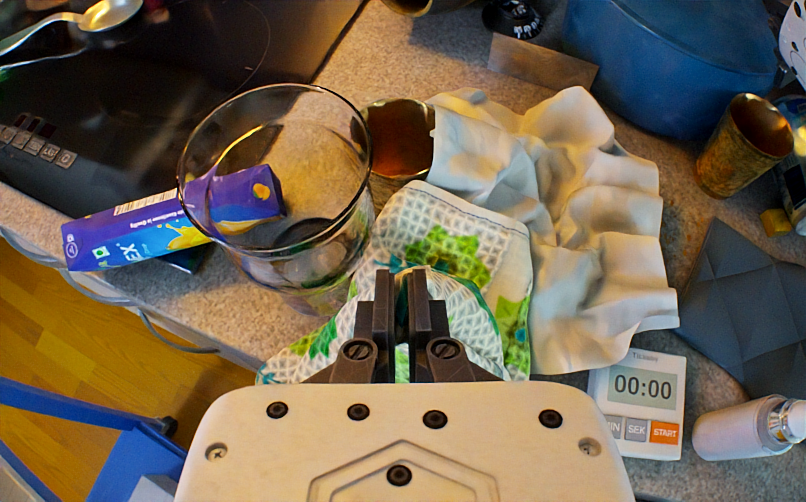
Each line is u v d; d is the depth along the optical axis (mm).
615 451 96
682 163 380
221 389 1156
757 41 299
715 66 298
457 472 90
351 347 147
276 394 110
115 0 464
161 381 1159
